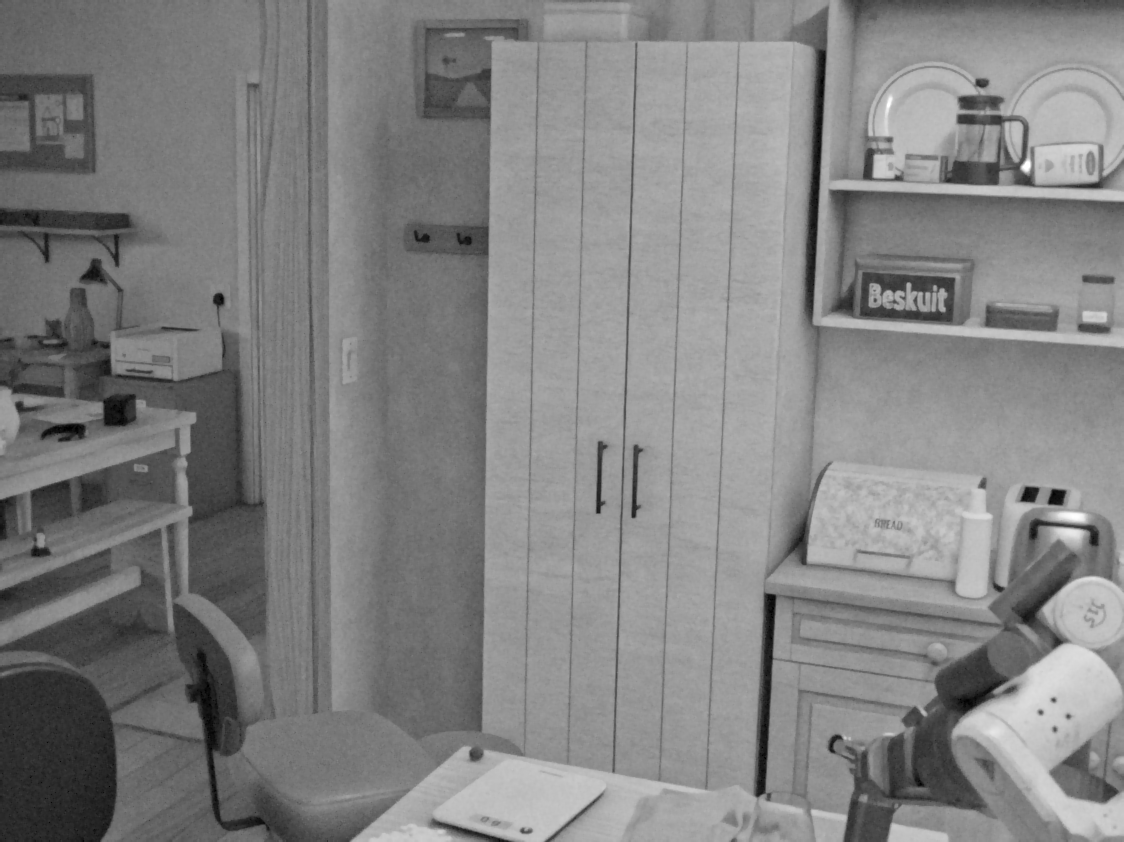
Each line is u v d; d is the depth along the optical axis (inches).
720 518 127.42
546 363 130.96
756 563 126.91
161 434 216.46
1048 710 41.93
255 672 99.03
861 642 123.51
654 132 123.90
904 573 126.63
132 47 281.28
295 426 142.67
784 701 126.79
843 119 130.78
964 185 123.09
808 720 126.61
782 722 127.17
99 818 105.30
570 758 136.64
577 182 127.12
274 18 136.23
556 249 128.84
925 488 129.42
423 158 150.37
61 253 295.35
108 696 189.37
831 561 128.68
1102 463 131.12
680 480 128.19
